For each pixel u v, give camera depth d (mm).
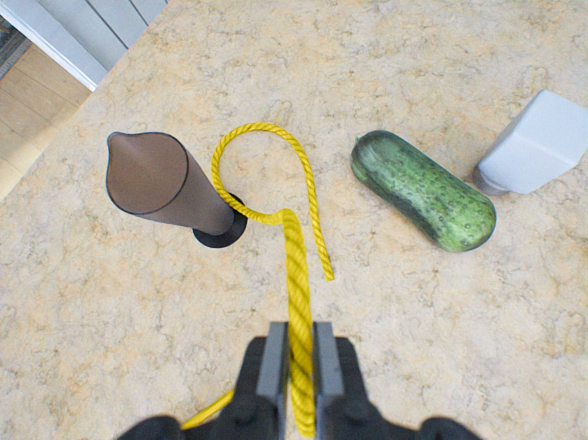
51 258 337
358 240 297
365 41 354
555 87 310
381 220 299
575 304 259
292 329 101
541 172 218
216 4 400
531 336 257
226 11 395
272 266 302
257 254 307
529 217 282
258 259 306
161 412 281
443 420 65
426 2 357
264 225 314
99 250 331
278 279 298
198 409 277
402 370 264
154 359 294
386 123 325
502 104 313
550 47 322
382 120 326
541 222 279
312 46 362
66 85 1512
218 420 65
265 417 66
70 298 322
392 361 267
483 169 258
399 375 263
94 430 284
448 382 257
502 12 341
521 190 248
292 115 342
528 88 314
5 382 308
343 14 369
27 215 356
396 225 296
